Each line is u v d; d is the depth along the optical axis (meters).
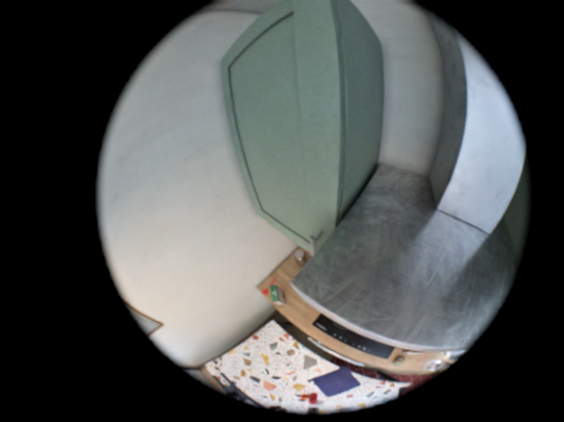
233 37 0.167
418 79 0.201
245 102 0.258
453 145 0.160
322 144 0.187
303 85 0.147
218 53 0.180
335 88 0.127
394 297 0.107
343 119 0.156
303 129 0.193
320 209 0.271
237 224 0.538
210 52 0.155
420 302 0.089
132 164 0.105
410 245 0.164
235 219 0.523
